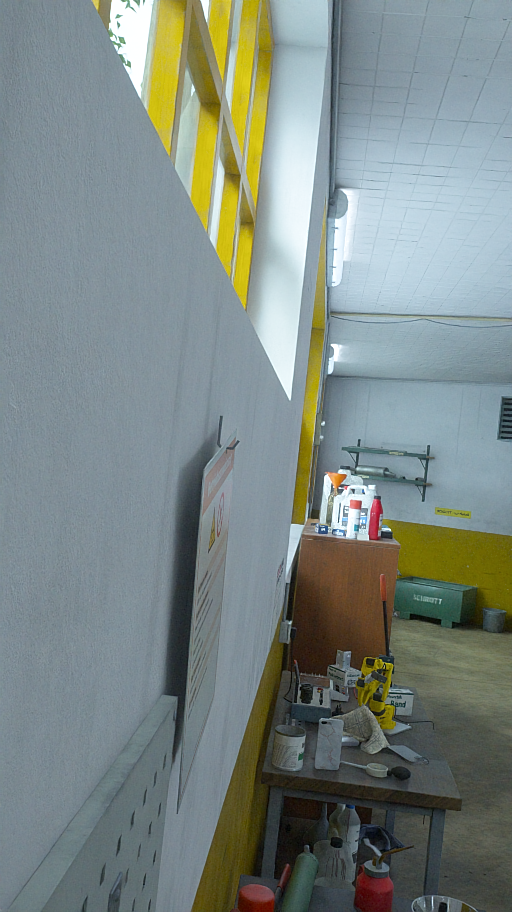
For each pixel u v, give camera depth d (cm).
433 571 1166.8
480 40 269.1
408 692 352.3
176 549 71.3
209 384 80.4
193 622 71.3
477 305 665.8
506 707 721.7
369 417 1229.8
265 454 165.4
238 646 148.4
